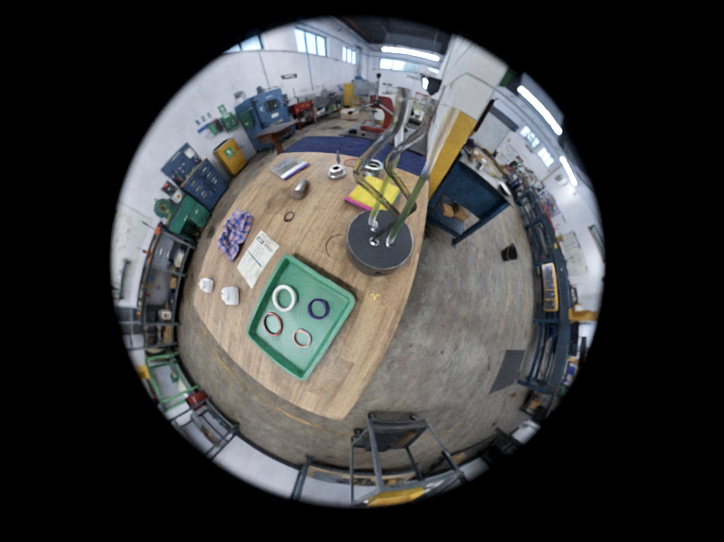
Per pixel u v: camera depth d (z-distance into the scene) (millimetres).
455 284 1169
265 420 530
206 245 1224
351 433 605
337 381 232
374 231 268
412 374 906
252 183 408
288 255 285
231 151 1162
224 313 256
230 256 303
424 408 723
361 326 276
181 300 876
